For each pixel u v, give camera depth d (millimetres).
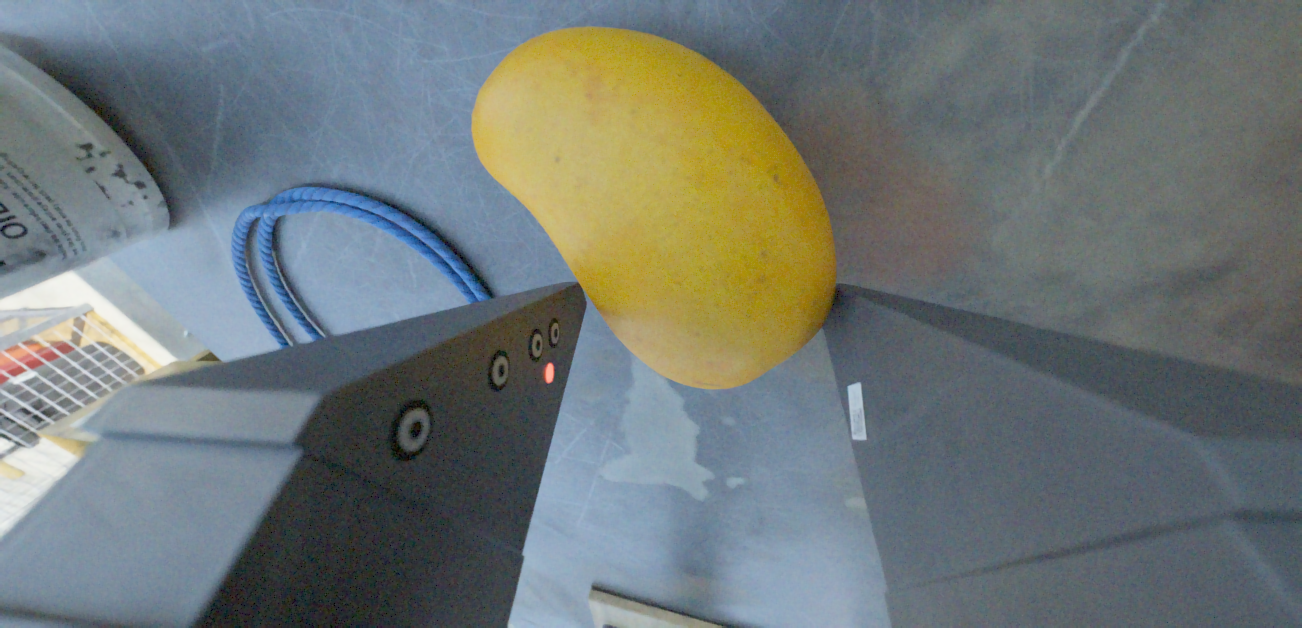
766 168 83
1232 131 97
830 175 124
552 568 415
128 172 183
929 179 118
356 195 169
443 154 152
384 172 163
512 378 81
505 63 91
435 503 57
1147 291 123
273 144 168
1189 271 117
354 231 187
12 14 159
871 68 106
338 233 191
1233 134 97
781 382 182
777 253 86
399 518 51
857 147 118
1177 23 89
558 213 94
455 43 127
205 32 144
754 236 84
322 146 162
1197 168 103
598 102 82
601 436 243
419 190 164
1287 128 94
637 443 239
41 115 161
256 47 143
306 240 199
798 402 187
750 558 295
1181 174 104
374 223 173
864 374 89
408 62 134
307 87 148
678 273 86
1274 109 93
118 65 162
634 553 341
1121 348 52
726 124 81
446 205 166
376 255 194
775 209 84
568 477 285
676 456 237
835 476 213
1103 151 105
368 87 142
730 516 265
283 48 141
